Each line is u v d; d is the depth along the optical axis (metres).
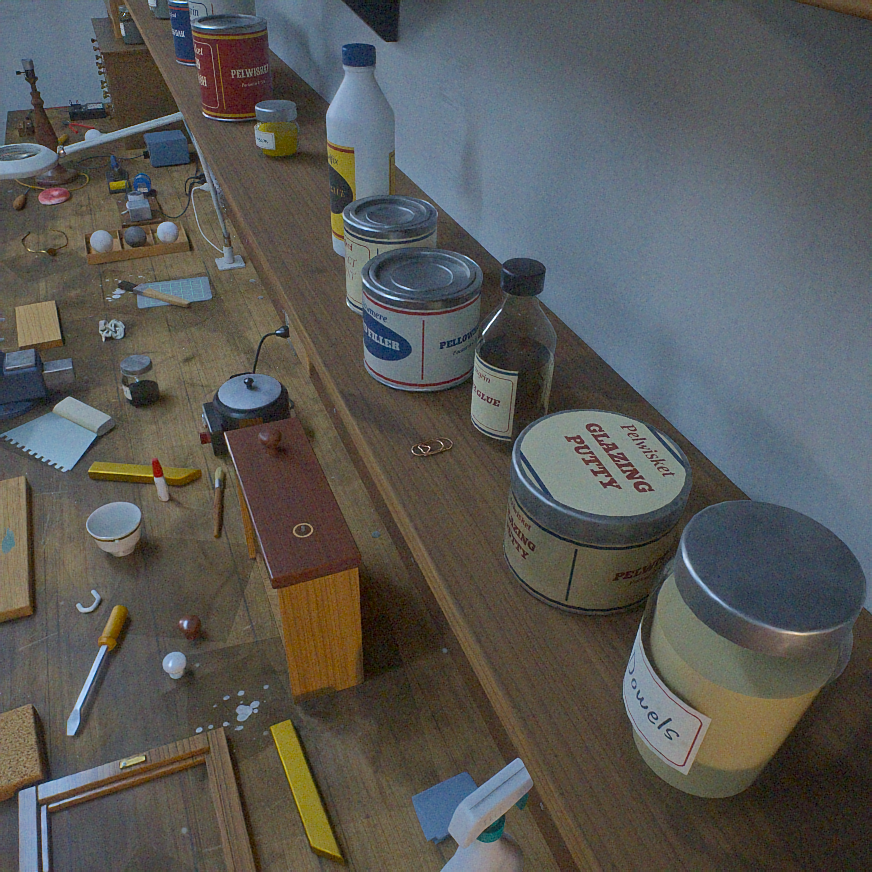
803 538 0.286
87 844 0.900
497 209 0.729
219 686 1.076
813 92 0.380
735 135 0.434
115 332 1.808
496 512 0.468
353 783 0.972
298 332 0.653
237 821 0.910
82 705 1.029
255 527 0.966
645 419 0.547
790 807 0.328
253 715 1.043
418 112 0.855
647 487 0.382
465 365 0.567
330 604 0.965
